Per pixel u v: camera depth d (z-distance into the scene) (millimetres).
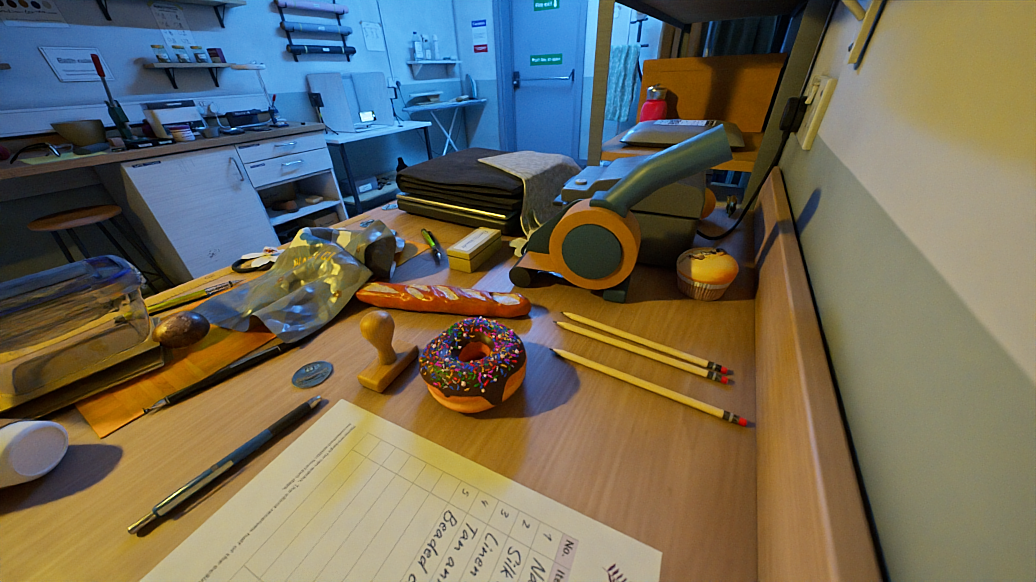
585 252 427
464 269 538
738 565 215
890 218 218
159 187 1788
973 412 125
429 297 441
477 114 4387
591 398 327
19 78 1691
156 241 2010
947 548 121
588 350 382
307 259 521
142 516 253
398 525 240
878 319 200
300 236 527
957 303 146
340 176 3222
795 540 176
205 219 1981
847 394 211
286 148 2255
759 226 579
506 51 3901
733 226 635
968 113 173
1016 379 113
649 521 237
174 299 485
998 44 166
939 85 206
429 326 429
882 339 191
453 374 300
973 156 161
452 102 3872
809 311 284
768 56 949
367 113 2714
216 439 304
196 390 349
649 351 367
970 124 169
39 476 272
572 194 523
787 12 1354
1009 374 116
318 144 2424
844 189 310
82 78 1845
